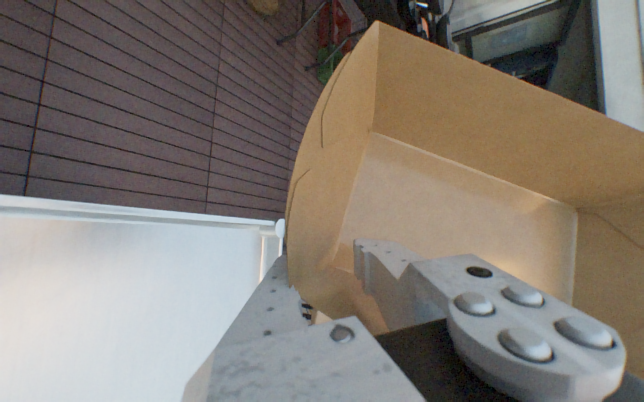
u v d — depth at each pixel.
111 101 0.969
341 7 2.234
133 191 1.048
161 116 1.117
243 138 1.488
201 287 0.272
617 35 2.700
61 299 0.183
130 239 0.219
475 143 0.145
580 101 5.109
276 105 1.728
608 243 0.152
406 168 0.155
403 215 0.148
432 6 1.812
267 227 0.332
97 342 0.199
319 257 0.114
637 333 0.132
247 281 0.323
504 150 0.144
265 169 1.630
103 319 0.203
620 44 2.680
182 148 1.205
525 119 0.126
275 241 0.342
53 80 0.841
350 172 0.142
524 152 0.142
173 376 0.246
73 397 0.187
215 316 0.285
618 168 0.135
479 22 3.578
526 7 3.310
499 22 3.536
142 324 0.225
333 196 0.129
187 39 1.222
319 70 2.132
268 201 1.646
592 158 0.134
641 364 0.126
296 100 1.910
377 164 0.152
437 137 0.148
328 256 0.126
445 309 0.051
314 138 0.106
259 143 1.592
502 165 0.153
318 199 0.116
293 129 1.888
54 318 0.180
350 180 0.143
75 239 0.190
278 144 1.735
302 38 1.989
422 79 0.121
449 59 0.111
